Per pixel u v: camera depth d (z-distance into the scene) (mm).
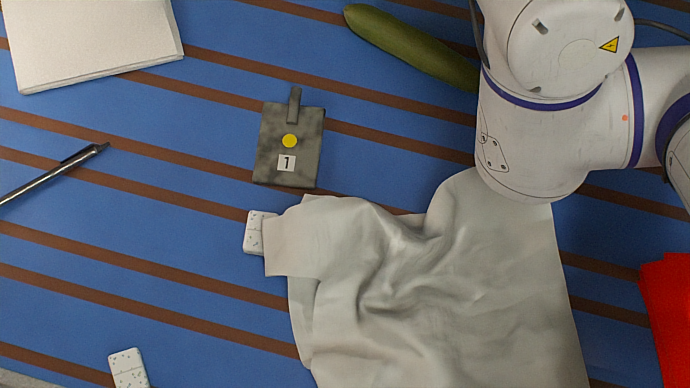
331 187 1213
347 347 1151
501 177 1050
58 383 1148
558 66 926
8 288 1180
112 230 1199
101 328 1166
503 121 1003
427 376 1114
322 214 1117
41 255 1191
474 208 1176
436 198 1160
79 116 1241
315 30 1272
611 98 1001
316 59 1260
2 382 1150
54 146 1230
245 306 1172
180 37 1271
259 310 1171
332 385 1119
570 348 1145
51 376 1150
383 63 1258
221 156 1225
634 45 1264
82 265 1188
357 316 1162
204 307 1172
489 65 983
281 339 1161
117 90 1251
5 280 1183
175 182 1216
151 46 1254
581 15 893
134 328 1166
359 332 1159
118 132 1235
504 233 1166
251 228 1182
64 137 1234
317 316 1164
